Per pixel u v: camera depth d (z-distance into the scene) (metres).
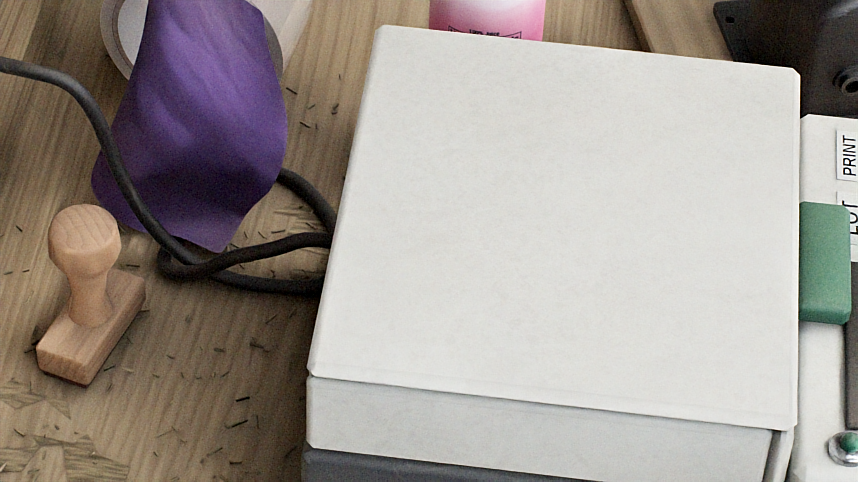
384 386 0.866
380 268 0.896
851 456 0.867
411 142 0.946
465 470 0.894
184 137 1.069
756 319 0.885
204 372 1.054
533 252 0.905
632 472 0.879
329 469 0.898
